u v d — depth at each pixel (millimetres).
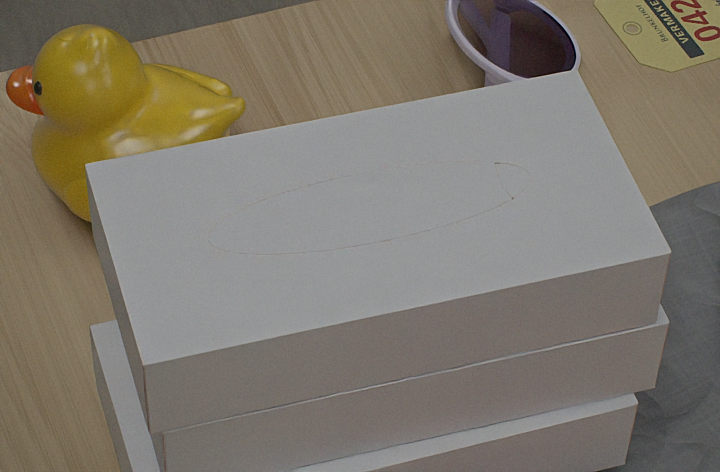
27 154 848
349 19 912
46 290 802
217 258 671
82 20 2214
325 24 909
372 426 702
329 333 658
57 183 805
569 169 702
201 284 664
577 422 727
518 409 720
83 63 779
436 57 900
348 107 877
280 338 653
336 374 675
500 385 706
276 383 669
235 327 653
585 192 695
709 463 765
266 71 888
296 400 679
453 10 879
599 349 707
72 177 798
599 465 752
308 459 706
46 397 768
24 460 749
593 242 681
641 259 677
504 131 713
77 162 795
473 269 672
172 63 888
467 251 677
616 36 915
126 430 716
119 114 790
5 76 877
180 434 674
